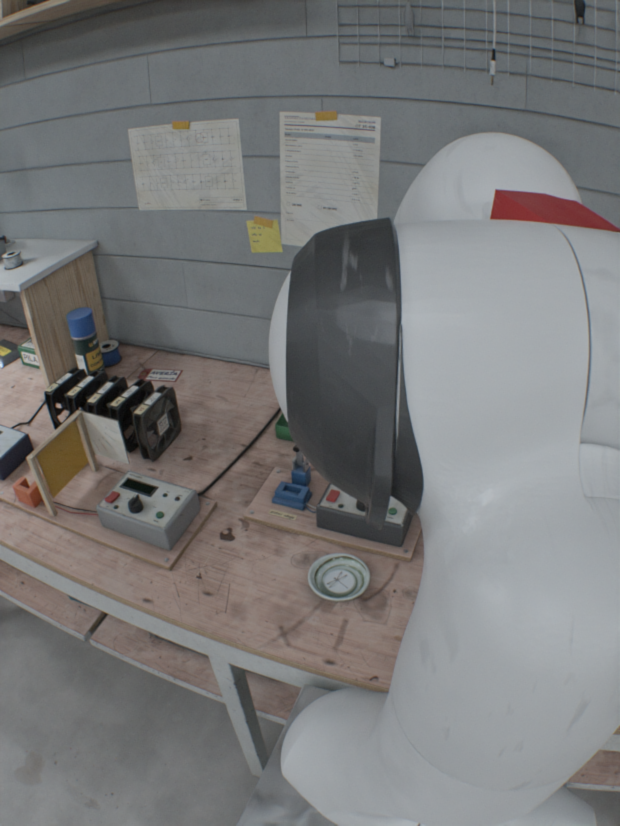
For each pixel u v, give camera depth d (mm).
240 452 1167
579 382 175
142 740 1343
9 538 963
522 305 176
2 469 1070
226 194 1217
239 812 1171
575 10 708
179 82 1100
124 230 1372
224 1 960
